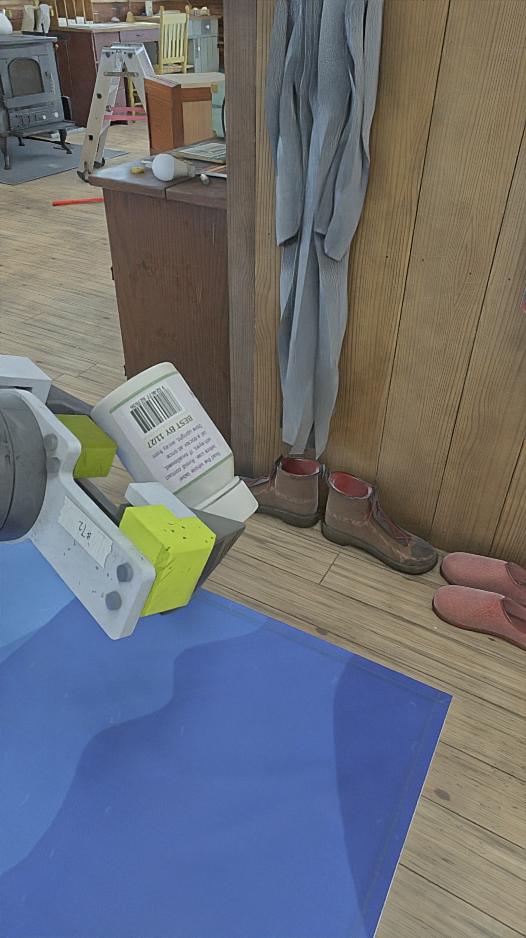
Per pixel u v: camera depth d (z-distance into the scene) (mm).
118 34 5875
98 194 4295
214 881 250
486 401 1373
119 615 199
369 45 1079
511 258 1203
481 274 1243
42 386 280
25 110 4735
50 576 375
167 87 3289
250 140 1328
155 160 1592
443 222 1228
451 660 1376
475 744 1226
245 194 1395
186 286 1720
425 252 1273
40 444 221
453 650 1397
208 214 1575
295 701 312
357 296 1391
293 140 1171
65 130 5111
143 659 330
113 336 2604
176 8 7172
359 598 1510
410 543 1582
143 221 1679
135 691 315
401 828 266
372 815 270
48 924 239
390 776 283
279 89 1133
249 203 1402
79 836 263
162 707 308
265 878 251
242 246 1465
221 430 1937
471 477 1488
